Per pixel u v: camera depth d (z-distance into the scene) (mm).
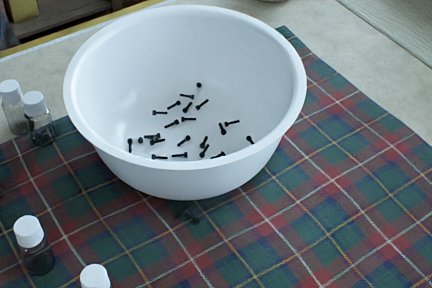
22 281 745
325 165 869
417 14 1107
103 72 887
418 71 1009
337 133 912
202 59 953
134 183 776
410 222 801
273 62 875
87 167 869
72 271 754
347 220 804
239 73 939
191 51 948
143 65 939
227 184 768
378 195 832
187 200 828
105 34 869
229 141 897
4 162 876
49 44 1069
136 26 896
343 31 1083
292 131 915
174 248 776
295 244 779
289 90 831
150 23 905
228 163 701
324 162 873
